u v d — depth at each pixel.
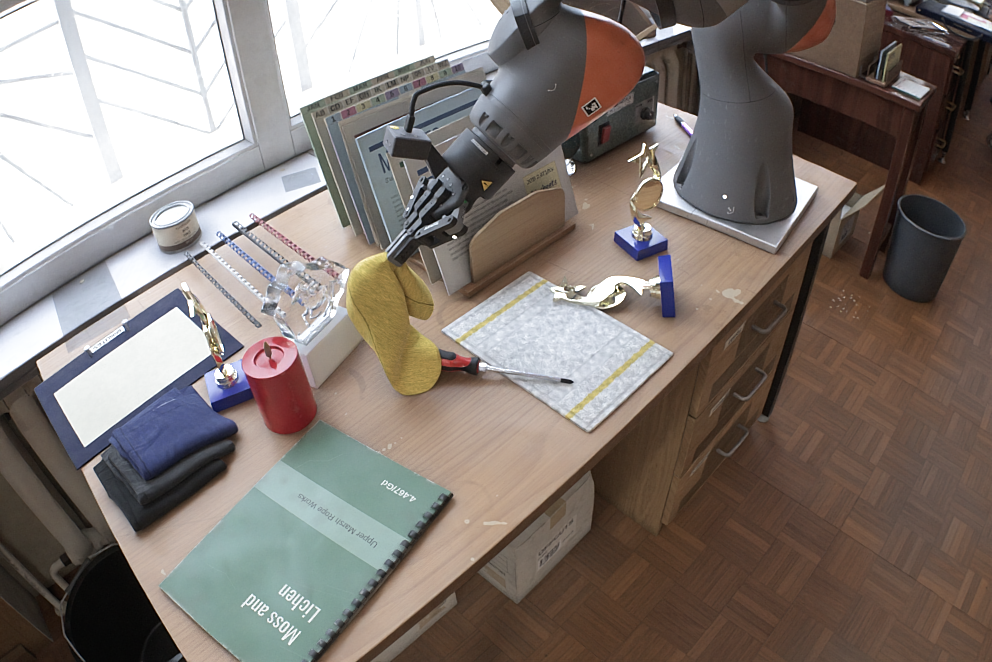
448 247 0.978
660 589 1.389
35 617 1.288
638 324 0.946
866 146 2.726
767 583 1.366
